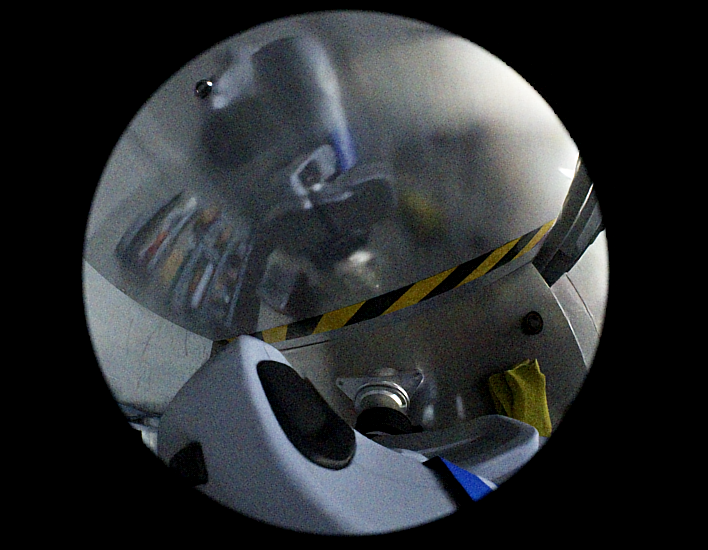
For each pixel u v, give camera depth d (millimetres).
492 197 76
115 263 57
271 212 73
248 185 60
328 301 147
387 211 82
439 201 79
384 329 222
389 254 109
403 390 124
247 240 83
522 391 69
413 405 146
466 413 111
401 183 70
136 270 73
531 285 143
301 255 99
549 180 54
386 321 211
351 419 161
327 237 91
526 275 154
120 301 694
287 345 250
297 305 147
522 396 65
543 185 60
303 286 125
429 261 121
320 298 142
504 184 67
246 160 51
